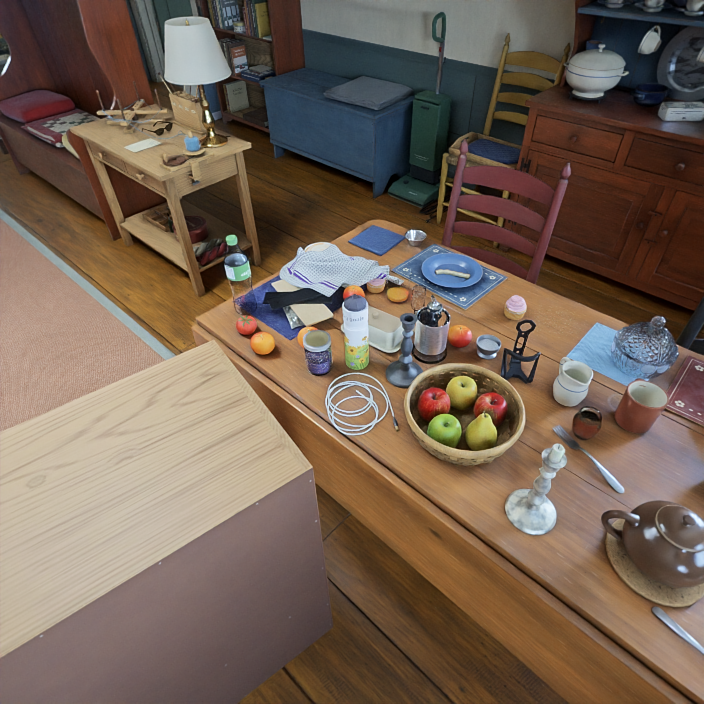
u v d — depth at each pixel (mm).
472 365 1215
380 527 1252
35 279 2928
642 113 2324
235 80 4614
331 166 3698
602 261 2677
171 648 1016
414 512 1089
